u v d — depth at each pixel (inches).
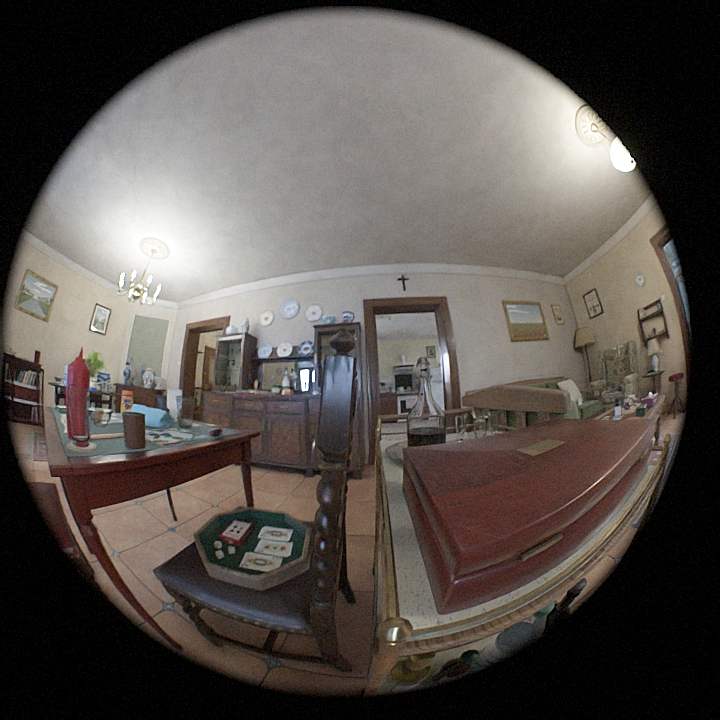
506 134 22.96
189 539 22.11
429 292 102.51
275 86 17.50
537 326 88.28
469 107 19.41
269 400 83.05
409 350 250.61
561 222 46.33
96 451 6.48
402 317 186.24
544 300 90.59
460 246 85.00
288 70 13.07
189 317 124.29
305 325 107.97
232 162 39.74
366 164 47.47
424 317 185.66
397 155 42.99
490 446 8.85
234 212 61.89
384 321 196.73
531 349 86.77
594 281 57.93
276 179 50.96
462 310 97.83
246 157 39.46
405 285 105.22
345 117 30.40
